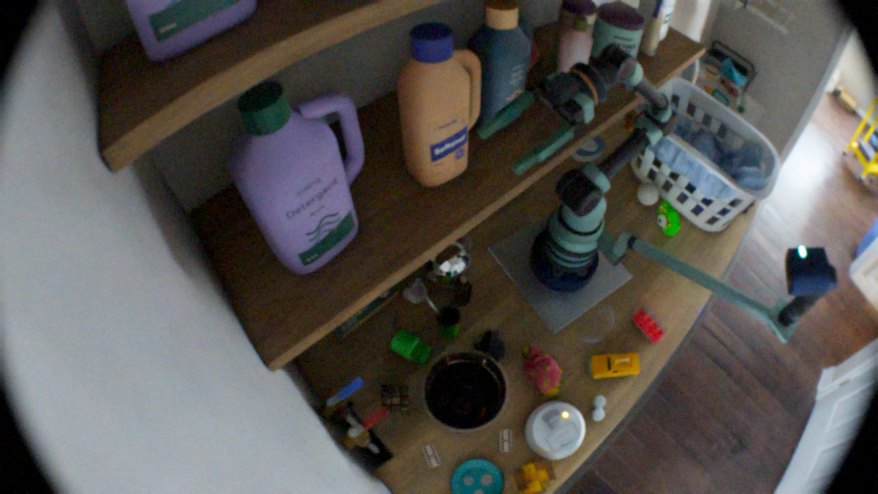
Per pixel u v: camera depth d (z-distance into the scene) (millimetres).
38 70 156
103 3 347
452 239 658
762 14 1440
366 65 769
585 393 869
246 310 570
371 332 974
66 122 196
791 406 1589
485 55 648
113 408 111
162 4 281
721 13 2108
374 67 786
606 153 1308
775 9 1572
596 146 1282
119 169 278
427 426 842
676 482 1489
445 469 784
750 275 2121
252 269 611
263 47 321
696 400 1722
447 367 813
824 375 1630
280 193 464
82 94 260
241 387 334
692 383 1778
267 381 473
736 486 1403
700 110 1155
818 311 1910
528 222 1150
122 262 214
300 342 544
